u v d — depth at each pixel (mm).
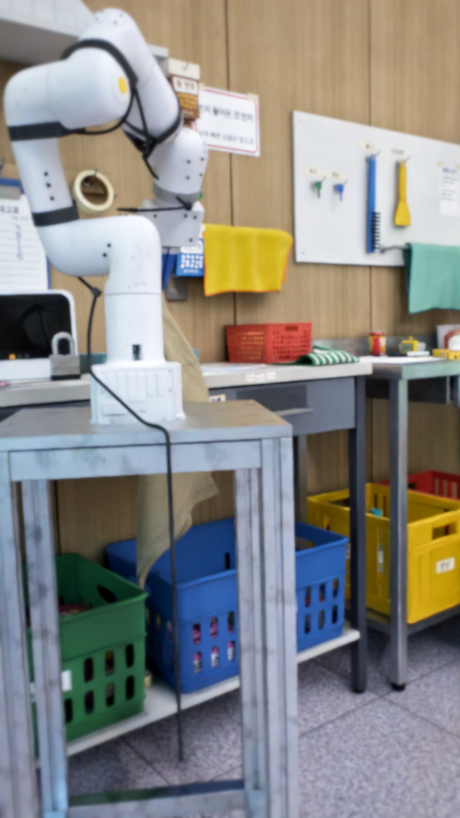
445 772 1489
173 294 1798
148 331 970
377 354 2125
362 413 1732
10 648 870
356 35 2119
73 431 875
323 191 2073
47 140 943
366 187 2177
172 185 1113
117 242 950
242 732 1234
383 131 2202
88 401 1279
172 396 941
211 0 1808
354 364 1671
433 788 1439
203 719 1719
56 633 1167
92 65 858
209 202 1854
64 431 878
